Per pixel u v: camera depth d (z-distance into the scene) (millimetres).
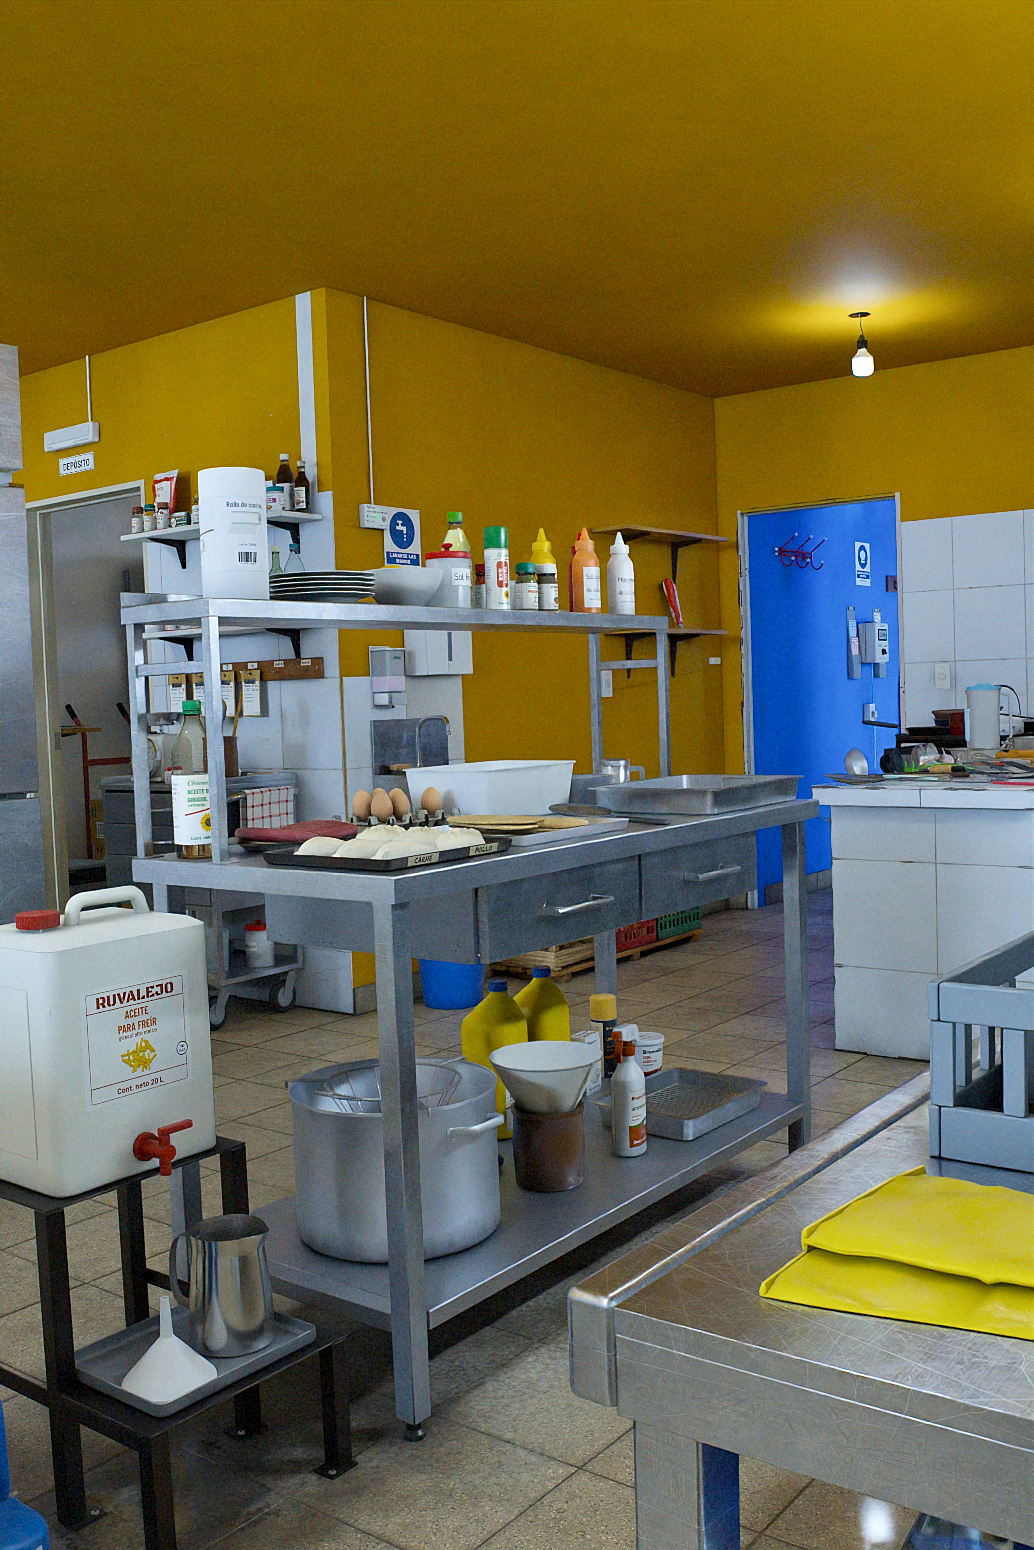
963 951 4104
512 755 5840
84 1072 1964
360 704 5118
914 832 4173
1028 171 4014
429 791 2802
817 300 5355
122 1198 2338
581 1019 4925
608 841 2491
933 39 3156
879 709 8481
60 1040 1934
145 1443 1797
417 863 2147
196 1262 2018
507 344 5796
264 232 4354
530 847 2377
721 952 6075
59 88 3253
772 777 3192
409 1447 2125
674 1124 2926
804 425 6854
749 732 7181
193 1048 2118
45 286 4807
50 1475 2065
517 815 2787
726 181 4049
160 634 5327
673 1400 595
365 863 2119
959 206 4310
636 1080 2830
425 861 2161
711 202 4225
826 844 7909
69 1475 1923
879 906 4255
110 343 5613
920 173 4017
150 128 3514
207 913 5559
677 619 6634
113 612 7783
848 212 4346
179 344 5455
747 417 7038
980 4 2988
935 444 6465
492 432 5722
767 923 6776
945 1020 779
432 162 3829
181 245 4443
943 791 4055
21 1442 2162
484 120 3555
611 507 6410
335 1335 2075
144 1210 3180
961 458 6395
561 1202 2598
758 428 7005
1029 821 3963
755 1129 2986
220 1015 4924
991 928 4049
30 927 2010
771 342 6002
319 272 4793
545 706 6019
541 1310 2596
